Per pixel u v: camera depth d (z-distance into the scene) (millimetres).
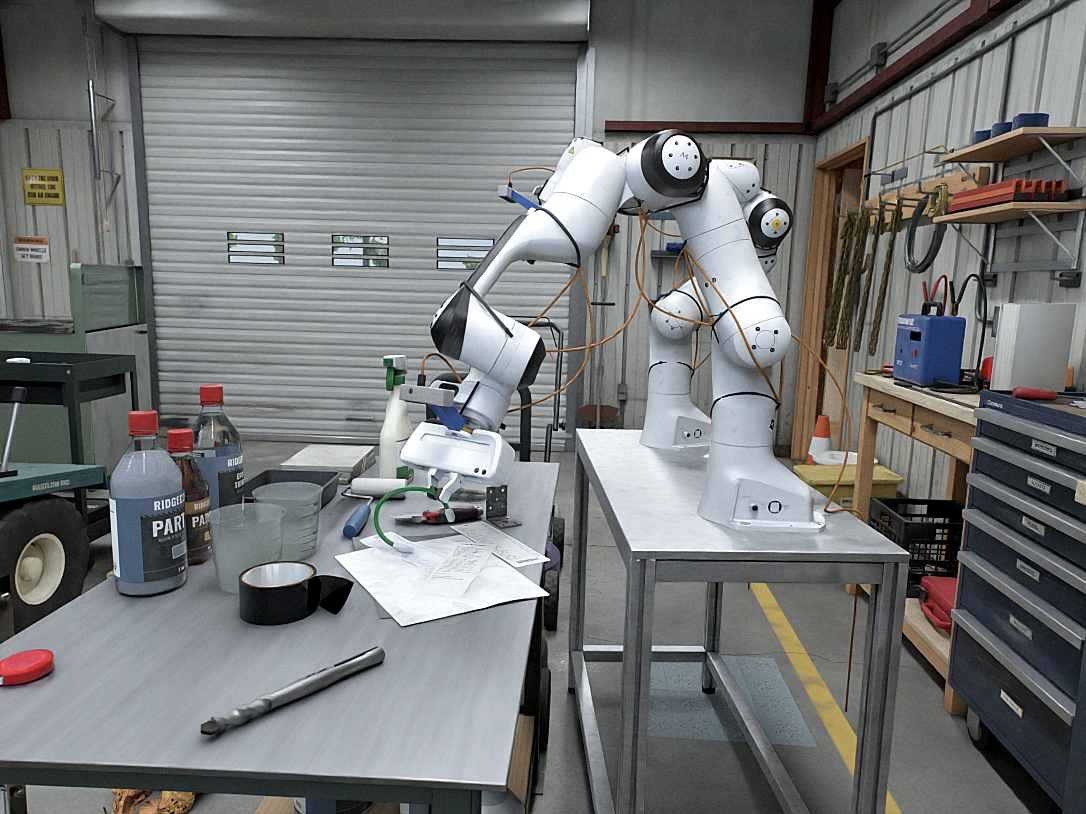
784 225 1831
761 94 5334
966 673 2104
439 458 1236
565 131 5412
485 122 5430
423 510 1436
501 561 1178
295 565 1024
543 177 5457
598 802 1651
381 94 5455
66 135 5644
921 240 3606
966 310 3154
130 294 5058
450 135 5457
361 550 1206
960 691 2134
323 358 5727
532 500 1520
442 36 5230
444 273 5595
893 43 3977
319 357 5729
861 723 1331
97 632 925
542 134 5423
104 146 5641
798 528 1344
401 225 5560
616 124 5352
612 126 5356
